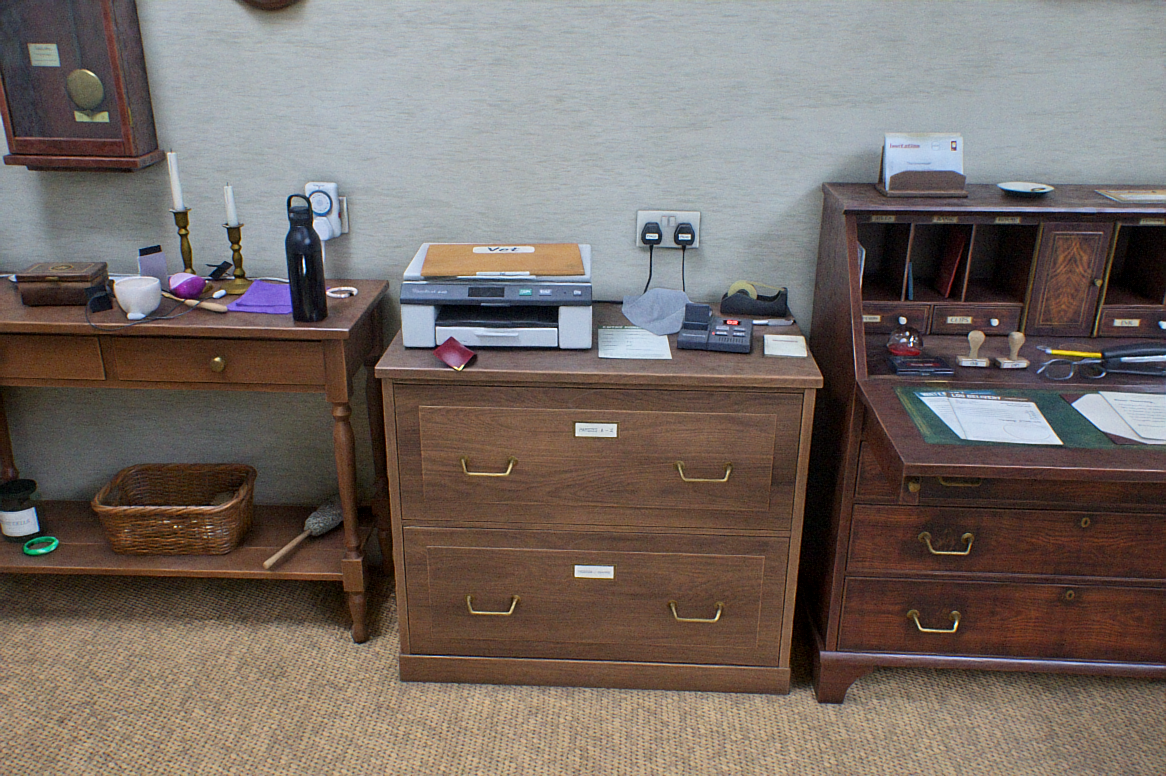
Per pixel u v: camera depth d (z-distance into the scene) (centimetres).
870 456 203.5
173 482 260.4
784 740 214.7
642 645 225.3
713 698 226.9
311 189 235.7
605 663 227.0
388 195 240.9
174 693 227.8
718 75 227.5
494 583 220.9
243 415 264.1
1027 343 217.9
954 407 184.4
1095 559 209.8
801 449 205.9
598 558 217.4
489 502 213.5
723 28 223.8
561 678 229.1
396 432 209.2
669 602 220.5
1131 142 229.1
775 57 225.5
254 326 212.5
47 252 250.0
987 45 222.8
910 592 214.8
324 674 233.9
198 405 263.6
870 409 186.3
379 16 226.1
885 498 207.0
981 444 170.5
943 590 214.2
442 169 238.0
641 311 232.6
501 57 228.1
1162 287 218.9
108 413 265.6
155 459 270.0
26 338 217.9
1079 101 226.3
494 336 210.1
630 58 227.0
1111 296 224.7
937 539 209.8
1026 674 236.1
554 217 241.0
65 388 263.4
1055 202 212.1
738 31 223.9
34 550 244.5
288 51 229.8
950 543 210.0
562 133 233.7
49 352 218.9
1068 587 212.5
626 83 229.0
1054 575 211.6
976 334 201.6
